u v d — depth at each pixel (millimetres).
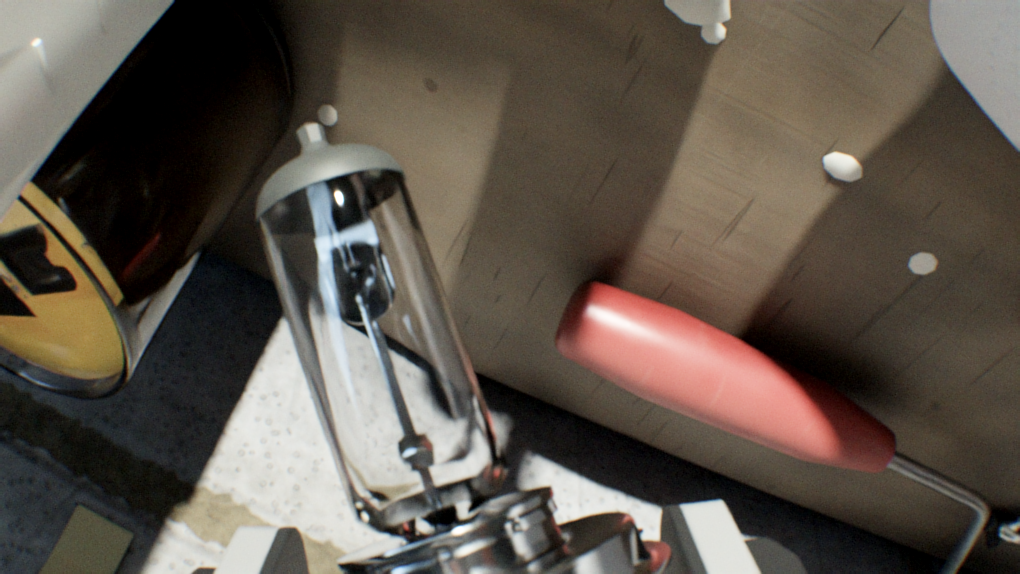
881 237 209
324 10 209
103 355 190
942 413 247
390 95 223
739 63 187
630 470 305
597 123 211
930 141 184
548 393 296
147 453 254
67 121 122
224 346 286
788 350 248
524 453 296
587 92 206
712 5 179
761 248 224
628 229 233
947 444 257
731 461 295
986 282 207
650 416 289
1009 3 129
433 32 205
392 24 207
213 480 256
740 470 298
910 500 284
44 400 252
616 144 214
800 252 221
